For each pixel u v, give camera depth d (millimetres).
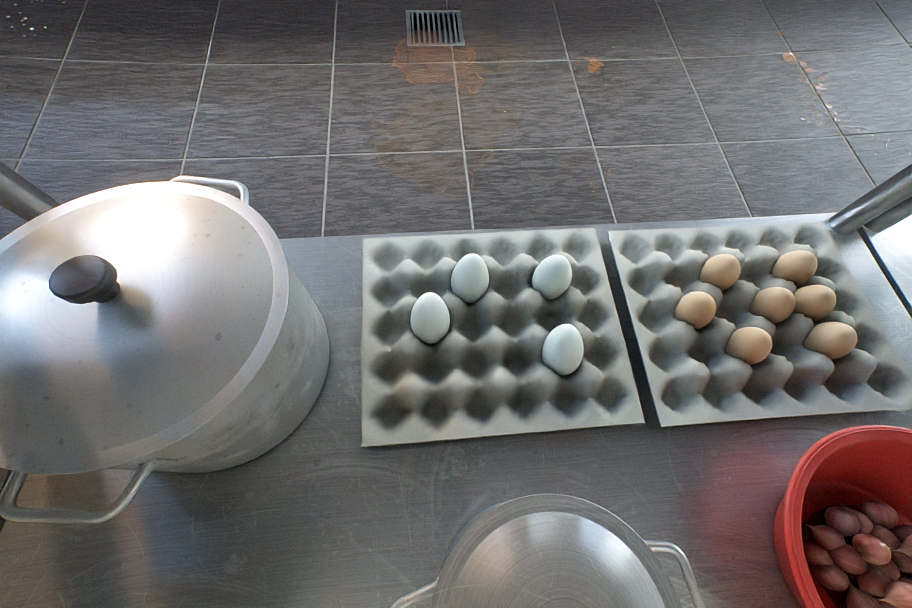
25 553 391
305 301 406
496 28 1096
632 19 1137
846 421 477
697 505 432
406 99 970
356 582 390
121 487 414
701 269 521
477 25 1097
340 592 386
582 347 449
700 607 322
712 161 934
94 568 387
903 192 513
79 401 278
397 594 388
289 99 953
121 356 286
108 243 321
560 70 1038
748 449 458
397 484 427
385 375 471
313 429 445
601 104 994
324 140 906
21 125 879
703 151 946
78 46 984
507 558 298
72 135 876
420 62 1029
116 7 1047
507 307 497
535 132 946
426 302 449
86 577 384
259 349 312
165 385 288
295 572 391
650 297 515
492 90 997
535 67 1039
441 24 1152
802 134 981
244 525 405
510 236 538
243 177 855
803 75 1066
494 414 450
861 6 1188
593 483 436
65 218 346
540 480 435
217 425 311
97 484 415
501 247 544
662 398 475
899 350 517
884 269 570
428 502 421
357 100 962
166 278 311
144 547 395
